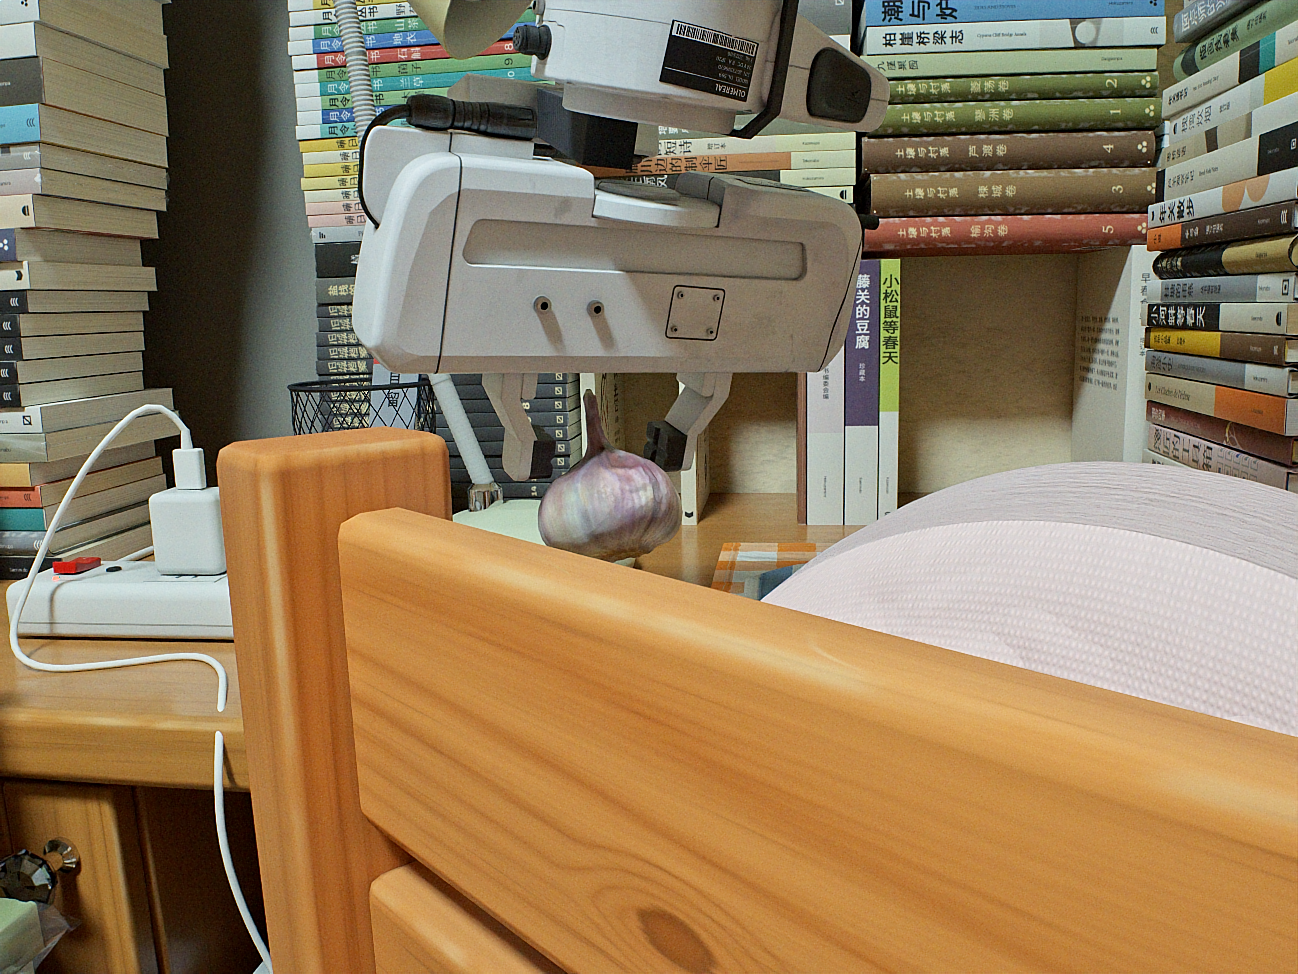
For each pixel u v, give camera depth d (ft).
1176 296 2.134
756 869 0.487
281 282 3.024
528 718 0.620
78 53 2.201
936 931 0.411
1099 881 0.355
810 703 0.447
